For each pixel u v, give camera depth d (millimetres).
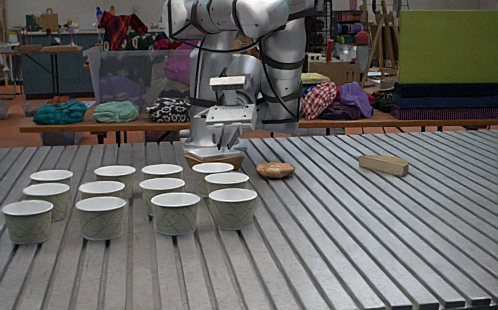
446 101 2924
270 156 1992
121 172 1625
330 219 1409
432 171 1795
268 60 1794
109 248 1257
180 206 1302
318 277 1112
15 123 7690
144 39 3188
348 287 1074
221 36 2027
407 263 1165
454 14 2903
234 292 1058
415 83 2957
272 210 1475
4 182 1729
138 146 2152
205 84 2042
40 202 1338
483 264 1154
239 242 1279
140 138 6743
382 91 3483
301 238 1297
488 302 1025
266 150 2073
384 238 1291
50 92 9630
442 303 1025
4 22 11449
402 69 2942
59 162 1944
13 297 1043
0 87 11146
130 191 1576
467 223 1384
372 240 1281
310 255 1209
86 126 2888
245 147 2065
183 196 1386
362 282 1089
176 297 1041
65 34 9505
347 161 1919
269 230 1345
